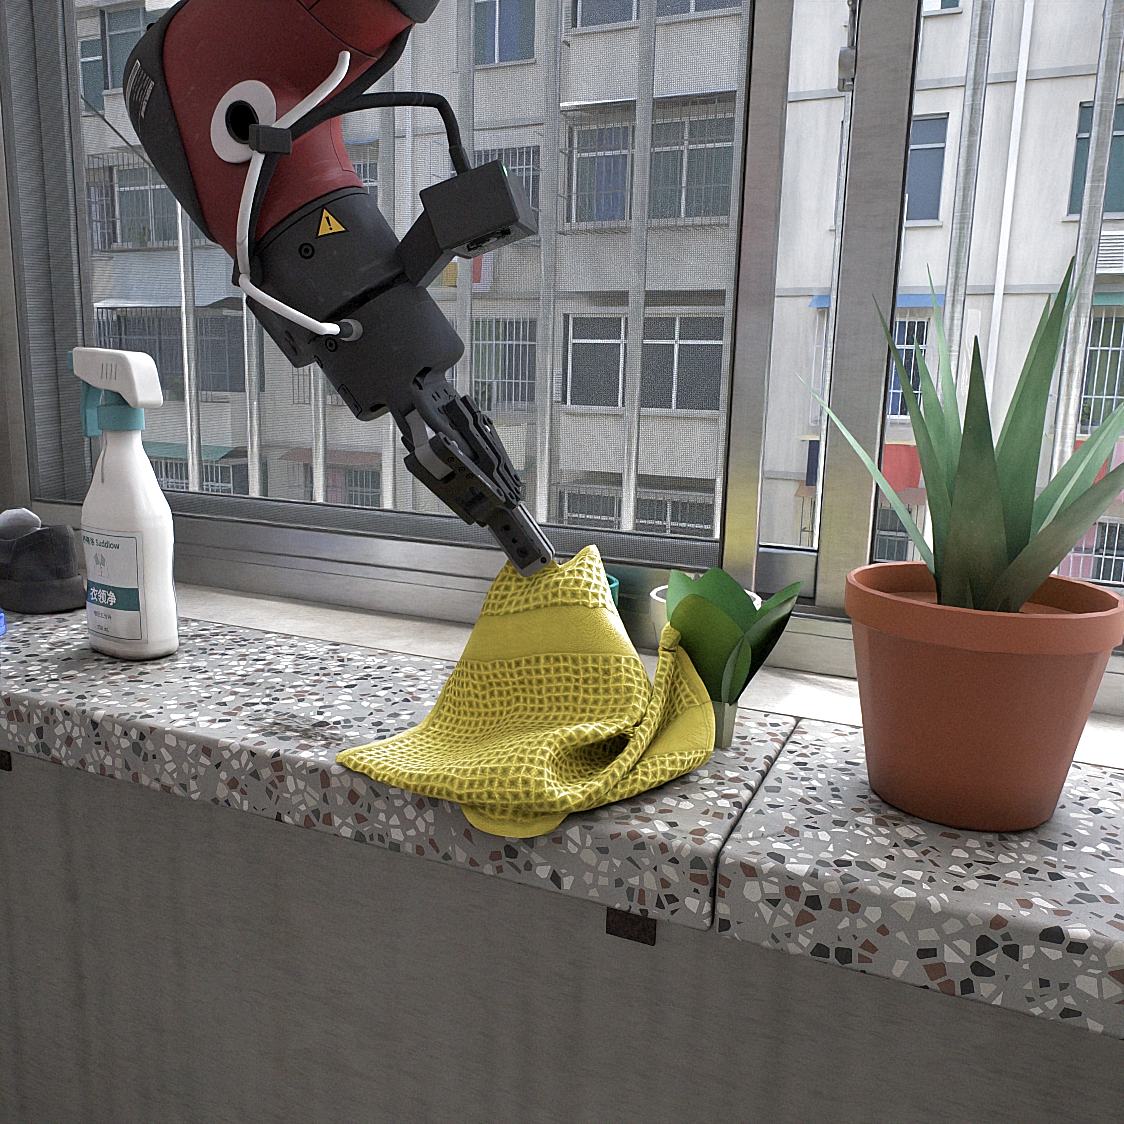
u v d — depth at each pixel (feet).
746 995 2.365
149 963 3.253
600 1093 2.586
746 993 2.364
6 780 3.414
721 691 1.945
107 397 2.430
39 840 3.391
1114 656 2.242
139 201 3.224
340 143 1.734
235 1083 3.171
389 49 1.592
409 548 2.979
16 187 3.449
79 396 3.483
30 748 2.211
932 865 1.529
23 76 3.349
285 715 2.121
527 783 1.621
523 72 2.609
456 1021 2.750
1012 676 1.539
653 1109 2.526
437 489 1.697
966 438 1.509
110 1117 3.471
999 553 1.612
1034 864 1.541
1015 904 1.420
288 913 2.954
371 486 3.021
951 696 1.584
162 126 1.632
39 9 3.272
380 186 2.842
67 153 3.326
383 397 1.719
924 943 1.436
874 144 2.382
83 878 3.325
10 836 3.455
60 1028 3.510
